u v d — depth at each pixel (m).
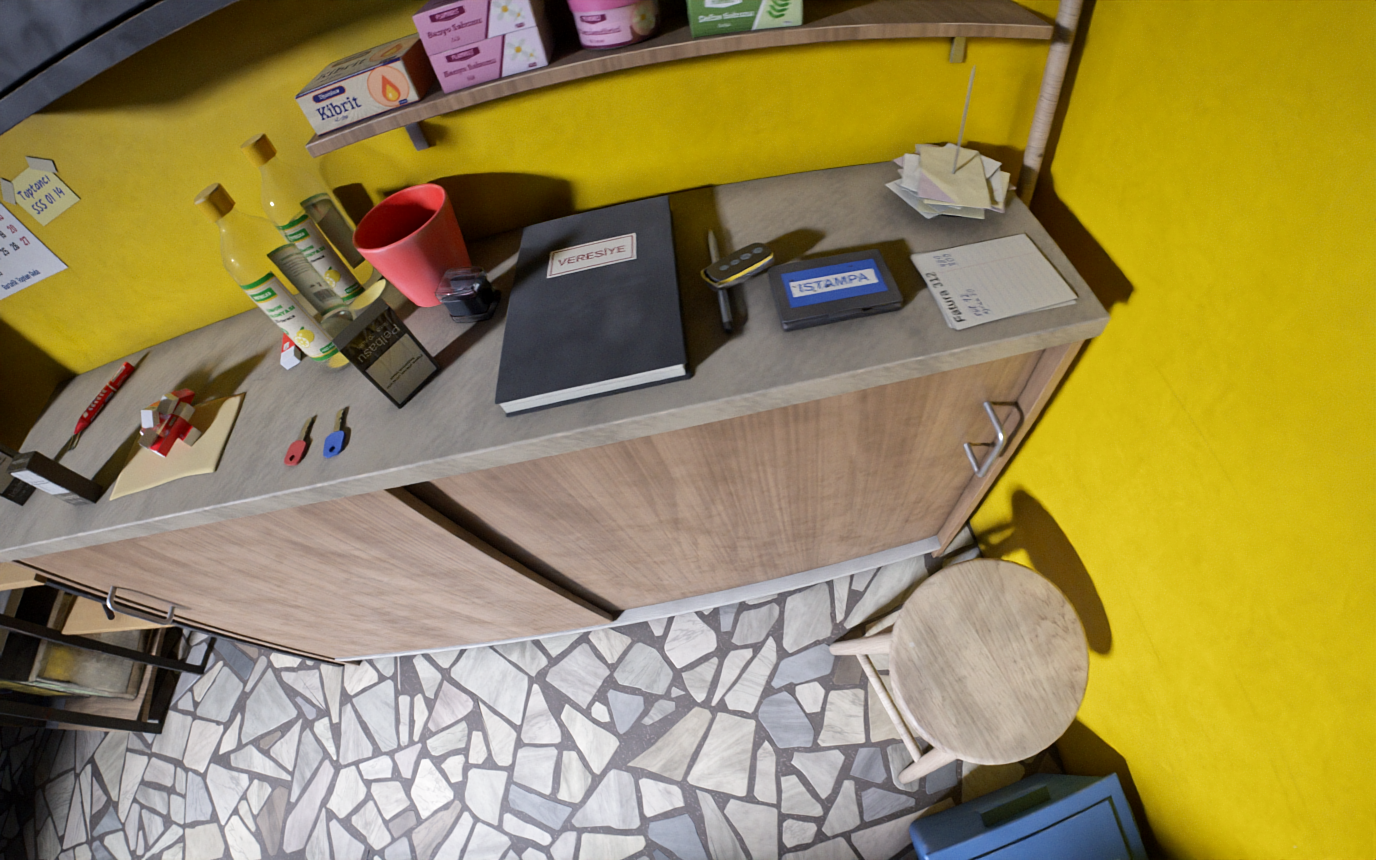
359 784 0.772
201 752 0.717
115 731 0.638
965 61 0.528
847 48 0.489
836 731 0.944
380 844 0.707
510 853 0.748
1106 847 0.577
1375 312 0.284
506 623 0.839
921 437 0.664
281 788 0.724
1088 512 0.727
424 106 0.331
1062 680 0.622
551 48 0.365
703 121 0.515
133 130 0.273
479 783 0.823
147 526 0.310
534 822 0.793
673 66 0.458
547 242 0.491
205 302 0.439
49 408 0.367
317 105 0.297
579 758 0.882
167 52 0.248
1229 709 0.463
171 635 0.865
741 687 0.993
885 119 0.570
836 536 0.909
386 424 0.387
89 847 0.482
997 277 0.494
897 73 0.525
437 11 0.286
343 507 0.414
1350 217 0.288
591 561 0.728
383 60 0.303
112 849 0.504
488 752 0.865
